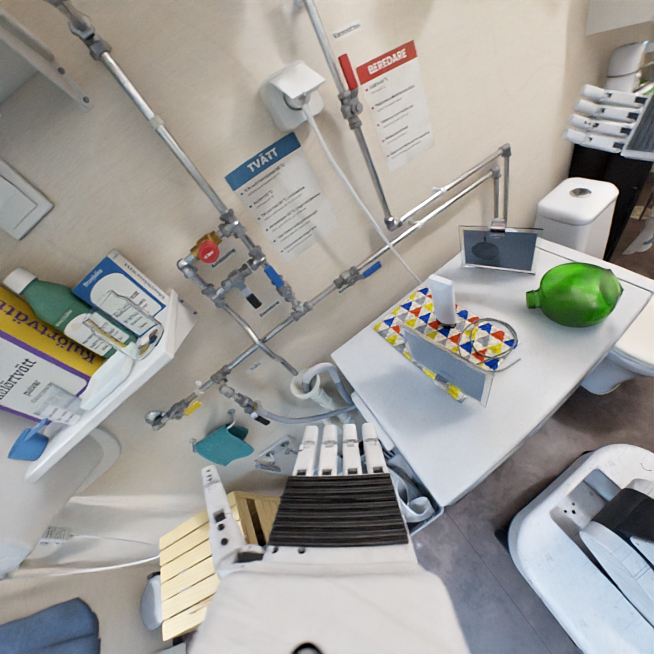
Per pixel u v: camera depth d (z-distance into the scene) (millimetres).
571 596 417
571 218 596
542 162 692
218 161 359
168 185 345
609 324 354
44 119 232
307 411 855
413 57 375
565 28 446
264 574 59
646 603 313
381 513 122
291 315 562
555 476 805
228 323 537
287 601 51
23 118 221
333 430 243
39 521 346
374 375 526
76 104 240
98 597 821
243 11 257
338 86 340
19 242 284
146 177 325
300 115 341
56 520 615
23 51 153
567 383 342
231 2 247
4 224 258
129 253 371
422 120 456
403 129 453
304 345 675
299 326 631
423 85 414
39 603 657
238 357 563
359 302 676
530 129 590
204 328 516
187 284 449
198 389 559
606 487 539
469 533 831
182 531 745
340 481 156
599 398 871
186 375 558
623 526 354
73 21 166
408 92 411
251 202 420
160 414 574
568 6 415
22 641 496
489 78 455
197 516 760
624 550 335
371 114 412
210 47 268
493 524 813
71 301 315
